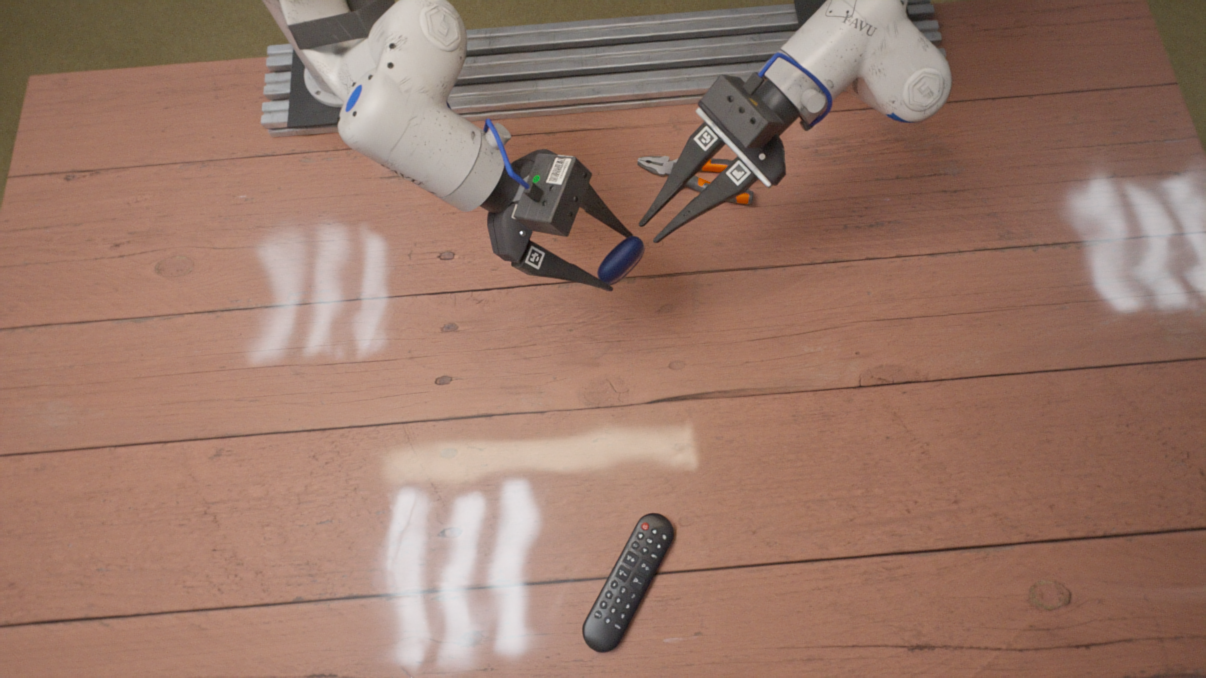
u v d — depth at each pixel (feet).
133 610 3.117
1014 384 3.336
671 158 3.753
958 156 3.716
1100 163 3.684
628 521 3.184
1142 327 3.407
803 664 2.988
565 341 3.453
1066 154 3.705
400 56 1.964
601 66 3.786
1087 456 3.225
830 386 3.353
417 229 3.659
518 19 7.380
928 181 3.675
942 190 3.657
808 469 3.236
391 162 2.028
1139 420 3.270
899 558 3.109
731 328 3.454
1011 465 3.221
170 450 3.333
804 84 2.286
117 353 3.488
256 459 3.310
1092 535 3.120
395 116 1.938
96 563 3.182
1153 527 3.124
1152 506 3.151
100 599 3.134
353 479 3.271
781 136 3.778
